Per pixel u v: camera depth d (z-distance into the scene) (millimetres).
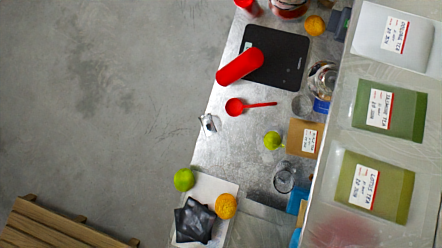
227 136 1135
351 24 714
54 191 1977
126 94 2062
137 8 2178
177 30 2120
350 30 712
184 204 1101
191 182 1067
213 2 2138
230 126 1141
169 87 2047
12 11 2258
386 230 625
